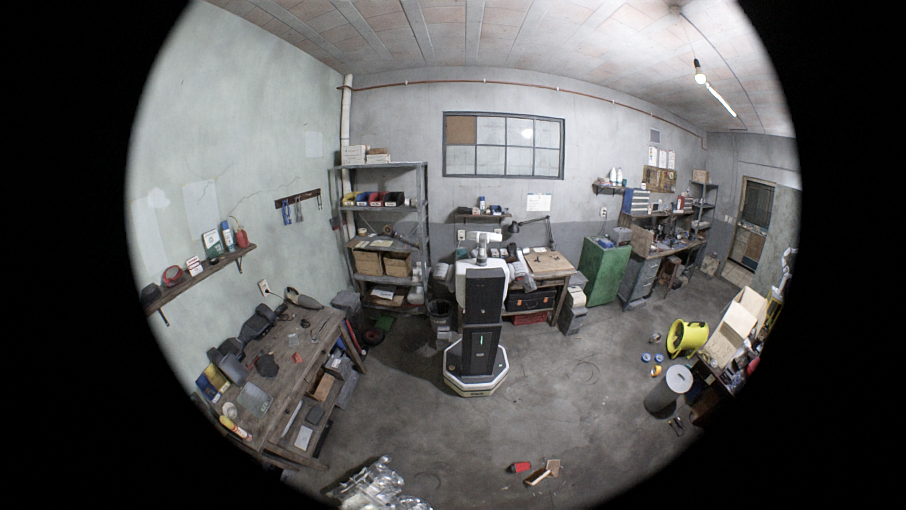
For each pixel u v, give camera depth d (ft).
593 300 6.462
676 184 6.937
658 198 7.107
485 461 1.610
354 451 1.391
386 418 2.638
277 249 3.505
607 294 6.428
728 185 4.706
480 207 7.014
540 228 7.375
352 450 1.400
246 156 2.533
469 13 3.224
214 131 1.559
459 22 3.592
